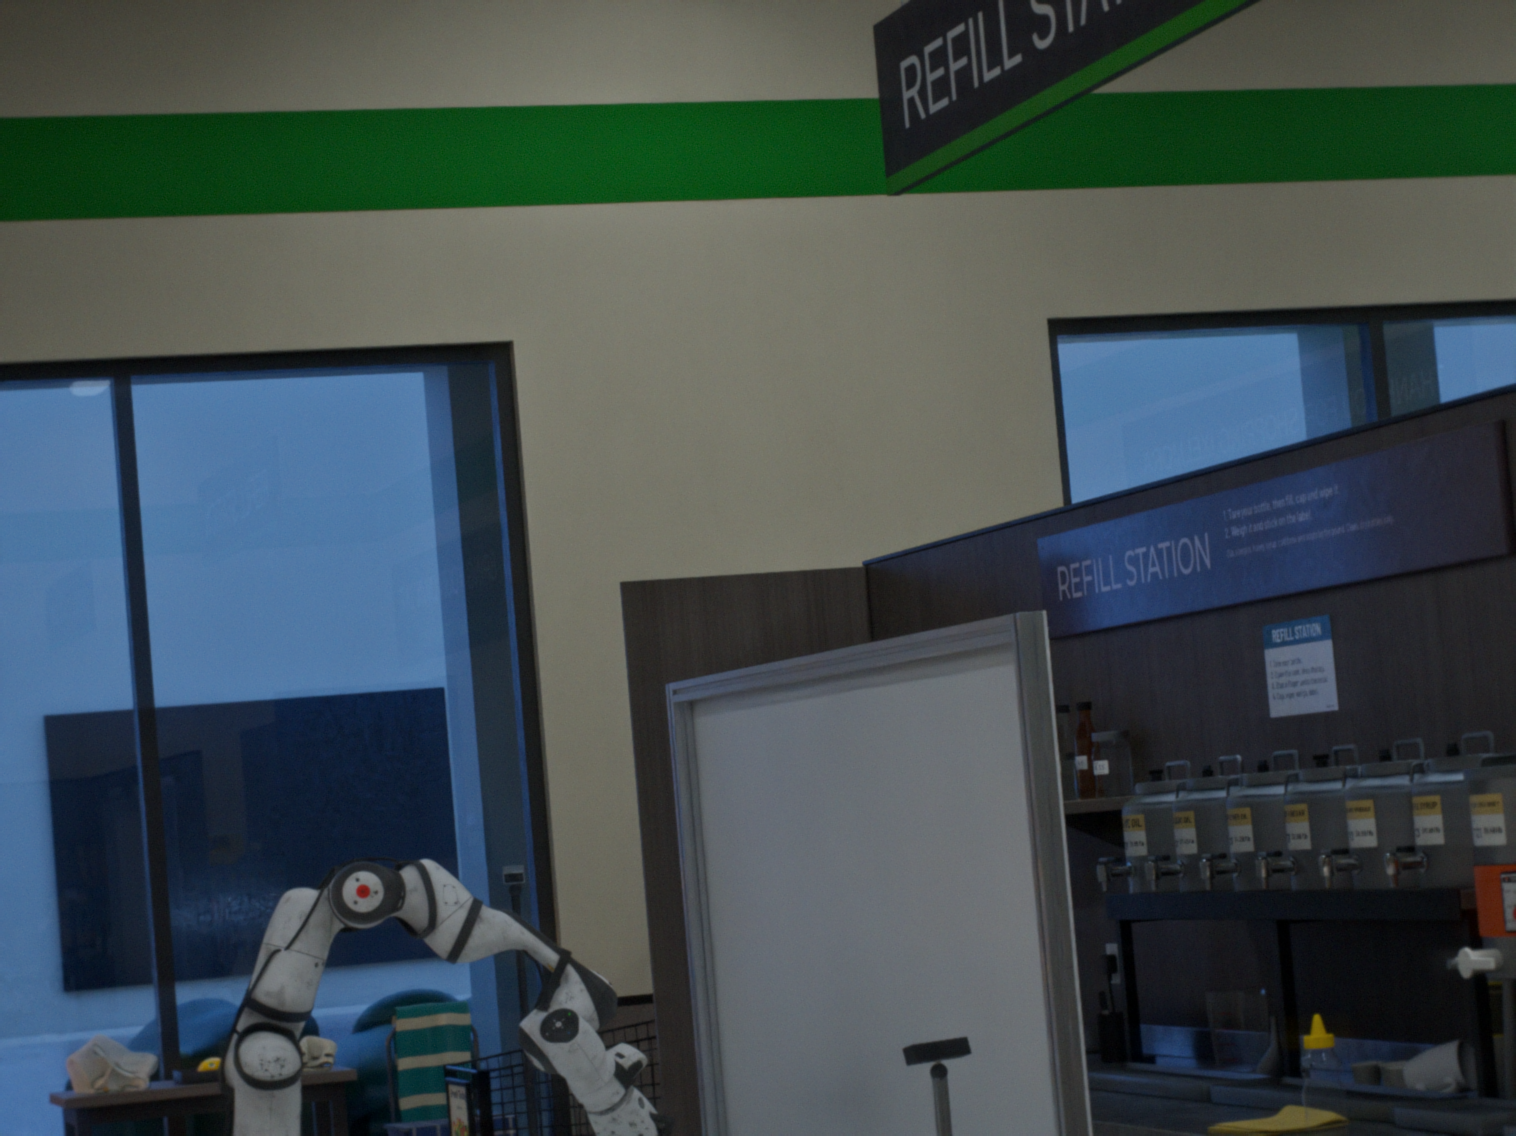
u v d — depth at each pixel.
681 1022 8.827
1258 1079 6.405
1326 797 6.263
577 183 11.247
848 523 11.415
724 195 11.383
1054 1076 5.901
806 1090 7.151
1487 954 5.562
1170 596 7.340
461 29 11.183
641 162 11.313
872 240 11.518
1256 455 6.964
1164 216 11.821
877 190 11.534
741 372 11.354
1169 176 11.835
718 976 7.627
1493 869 5.568
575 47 11.285
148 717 10.777
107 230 10.812
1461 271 12.120
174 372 10.886
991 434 11.581
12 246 10.727
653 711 8.872
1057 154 11.726
